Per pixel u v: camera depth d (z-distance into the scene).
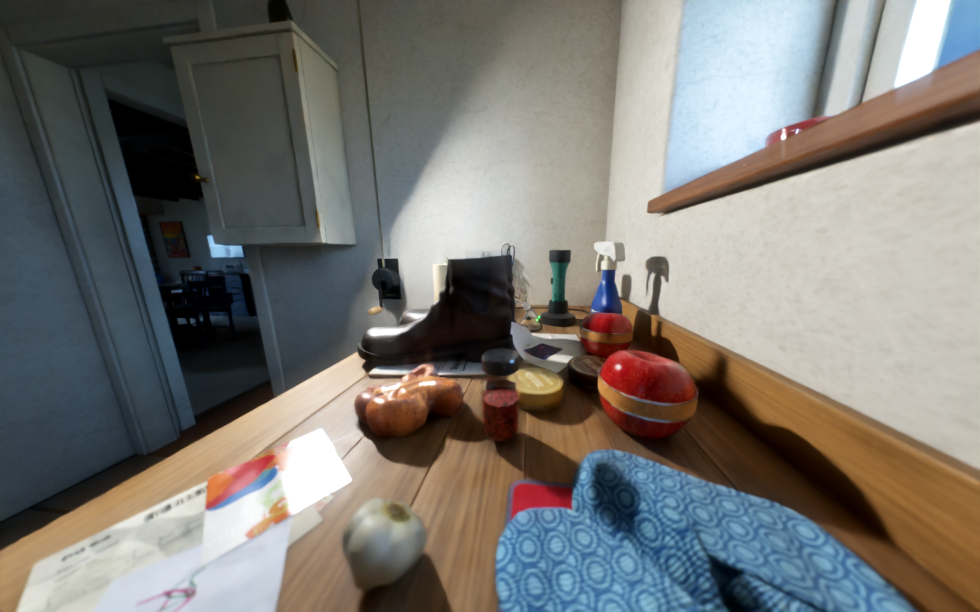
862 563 0.147
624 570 0.146
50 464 1.162
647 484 0.210
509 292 0.543
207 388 2.109
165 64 1.498
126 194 1.360
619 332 0.443
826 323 0.227
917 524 0.160
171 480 0.223
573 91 0.835
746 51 0.466
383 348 0.436
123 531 0.181
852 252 0.209
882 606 0.128
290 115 0.788
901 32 0.372
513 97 0.860
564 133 0.862
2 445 1.056
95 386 1.280
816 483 0.215
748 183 0.307
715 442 0.262
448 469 0.232
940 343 0.164
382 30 0.868
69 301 1.204
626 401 0.251
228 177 0.860
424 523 0.185
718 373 0.330
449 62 0.862
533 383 0.335
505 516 0.190
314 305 1.106
